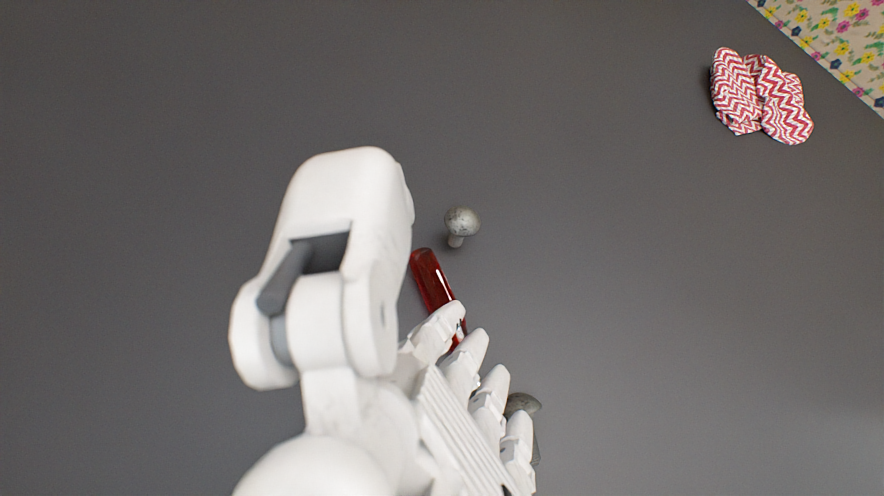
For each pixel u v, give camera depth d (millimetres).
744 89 529
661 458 277
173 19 447
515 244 356
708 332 339
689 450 283
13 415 232
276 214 333
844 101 592
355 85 436
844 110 578
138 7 448
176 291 286
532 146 429
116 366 254
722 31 653
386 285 53
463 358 160
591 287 344
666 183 432
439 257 336
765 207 436
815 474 289
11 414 233
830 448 301
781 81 519
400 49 485
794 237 418
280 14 484
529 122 450
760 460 288
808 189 465
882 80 578
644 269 364
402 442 57
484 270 336
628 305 340
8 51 382
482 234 356
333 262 56
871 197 477
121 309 273
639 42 589
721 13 690
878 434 313
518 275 339
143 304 277
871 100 593
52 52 391
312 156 373
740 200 436
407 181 375
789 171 478
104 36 415
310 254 54
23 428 230
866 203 469
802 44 664
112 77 386
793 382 326
